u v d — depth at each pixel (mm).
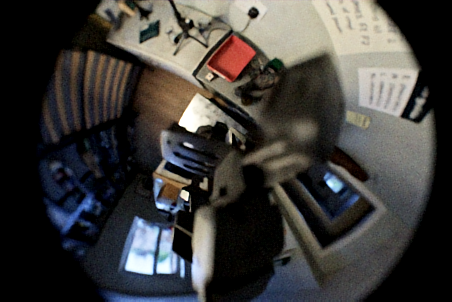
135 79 528
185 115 486
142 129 945
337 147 491
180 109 1017
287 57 262
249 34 227
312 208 1275
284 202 1113
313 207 1268
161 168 743
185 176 1485
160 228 872
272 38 197
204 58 304
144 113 845
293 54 222
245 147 111
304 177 3118
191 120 514
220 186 63
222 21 173
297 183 1929
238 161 53
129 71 290
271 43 230
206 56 302
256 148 1706
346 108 211
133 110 740
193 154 69
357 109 149
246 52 307
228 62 328
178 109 1008
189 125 527
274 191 1331
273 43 224
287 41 172
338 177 1182
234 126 611
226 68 346
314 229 947
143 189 1126
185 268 466
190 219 69
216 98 1074
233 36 221
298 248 430
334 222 690
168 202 658
